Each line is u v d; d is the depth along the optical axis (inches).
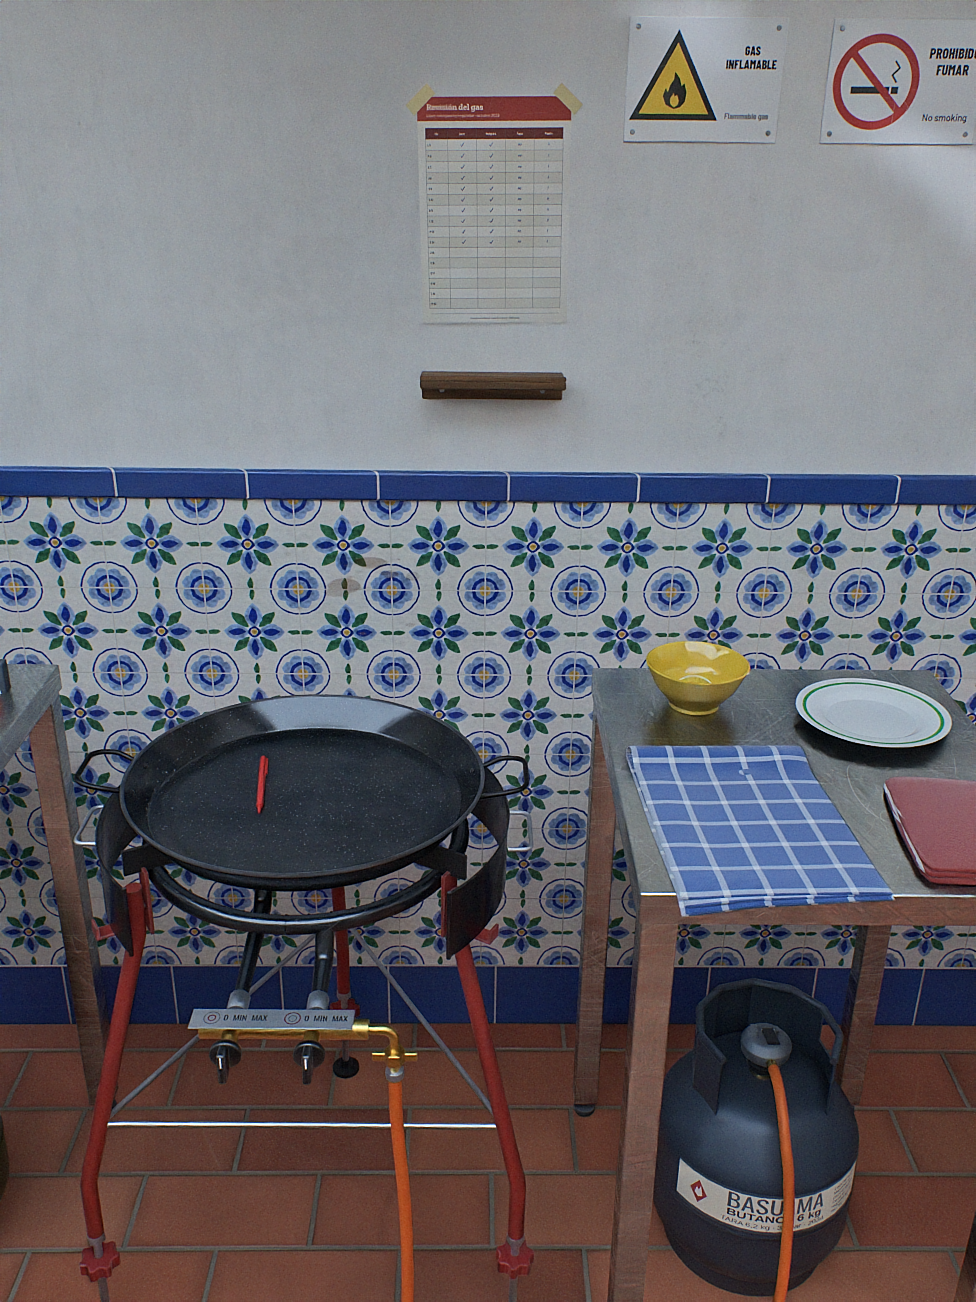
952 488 72.25
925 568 74.72
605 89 63.58
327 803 60.72
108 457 71.53
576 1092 80.27
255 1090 83.11
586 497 72.18
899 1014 89.48
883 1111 82.19
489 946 86.53
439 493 71.96
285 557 73.88
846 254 67.22
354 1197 75.09
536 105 63.80
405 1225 55.41
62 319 68.17
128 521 72.79
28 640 76.00
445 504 72.58
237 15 61.96
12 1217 73.57
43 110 63.70
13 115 63.79
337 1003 83.02
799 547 74.03
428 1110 81.63
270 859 56.02
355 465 71.90
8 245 66.49
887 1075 85.27
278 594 74.90
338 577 74.47
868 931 74.98
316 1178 76.38
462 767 63.03
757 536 73.69
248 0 61.68
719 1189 65.48
